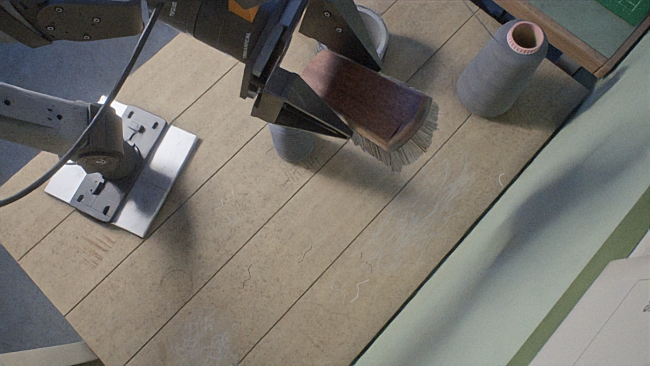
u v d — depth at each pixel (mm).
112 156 622
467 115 776
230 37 376
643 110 413
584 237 293
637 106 444
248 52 382
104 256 721
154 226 732
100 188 730
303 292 703
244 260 716
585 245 281
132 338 688
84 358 761
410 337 499
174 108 786
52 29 358
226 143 768
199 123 778
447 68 800
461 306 418
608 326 185
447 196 740
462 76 754
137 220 724
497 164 753
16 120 521
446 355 344
